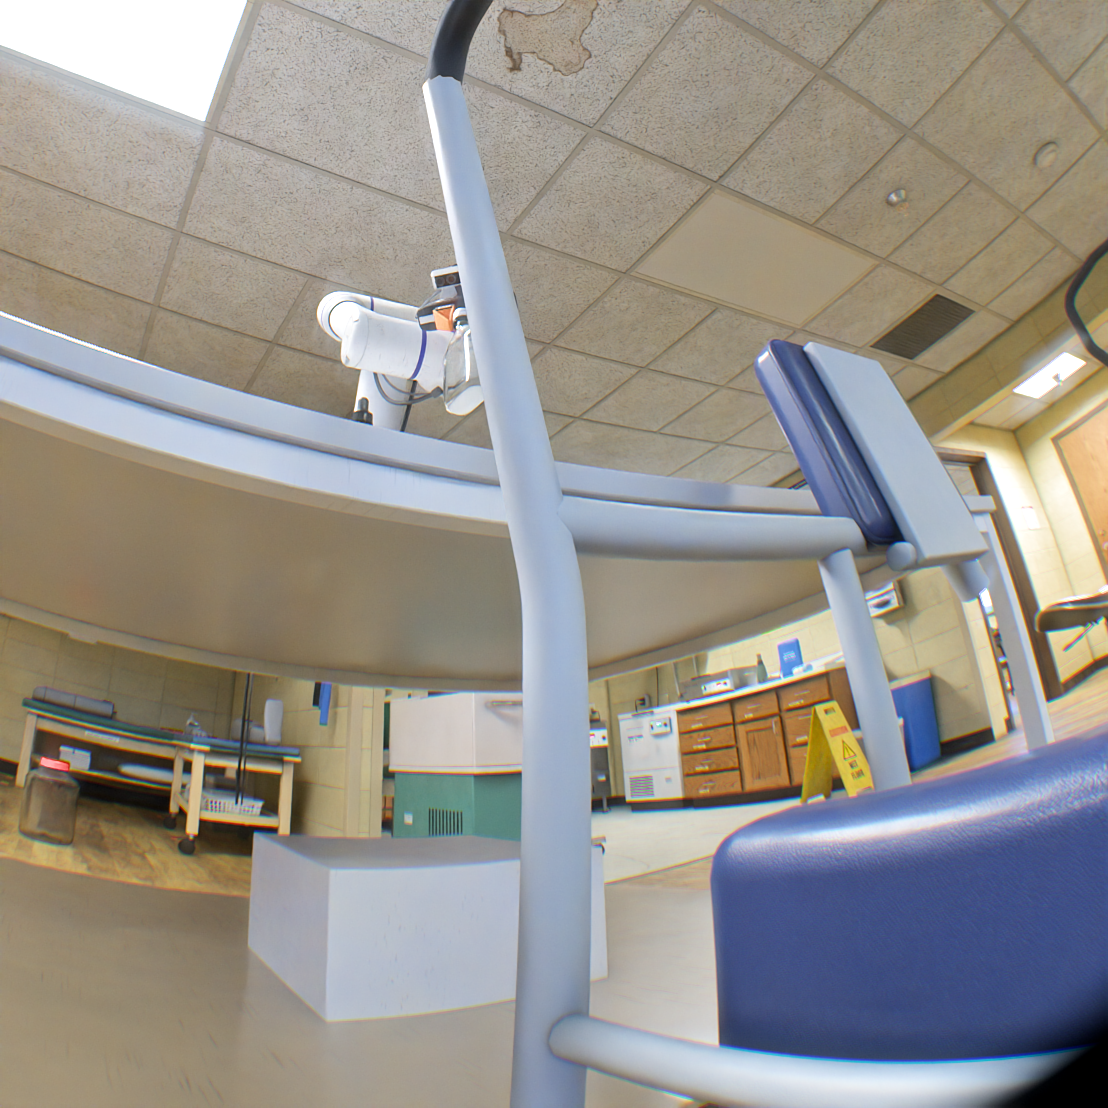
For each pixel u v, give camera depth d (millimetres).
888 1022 61
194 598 857
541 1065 111
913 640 3165
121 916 582
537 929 167
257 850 678
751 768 3172
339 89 2338
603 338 3321
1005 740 2147
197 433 439
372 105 2383
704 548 348
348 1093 208
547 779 221
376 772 2299
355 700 2526
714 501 581
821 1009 80
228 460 435
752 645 4282
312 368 3499
